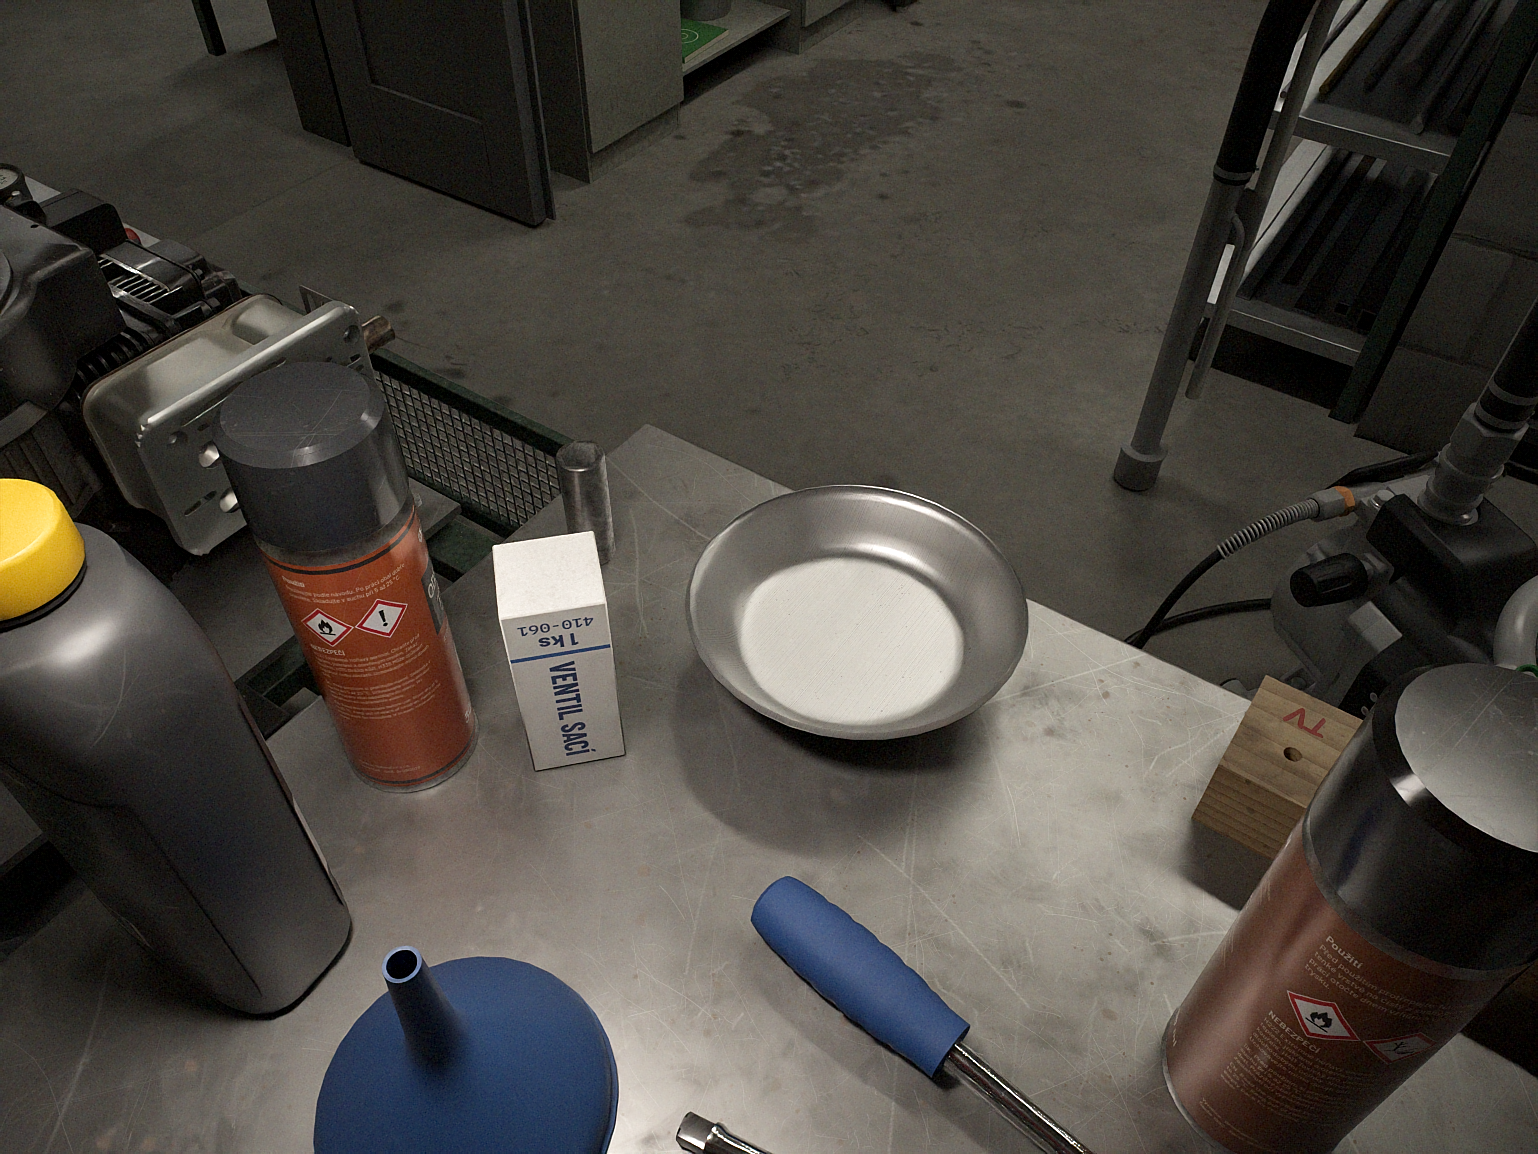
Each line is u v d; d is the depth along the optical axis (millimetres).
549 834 481
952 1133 402
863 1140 400
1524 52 1635
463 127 2465
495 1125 366
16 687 296
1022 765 508
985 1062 405
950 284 2415
